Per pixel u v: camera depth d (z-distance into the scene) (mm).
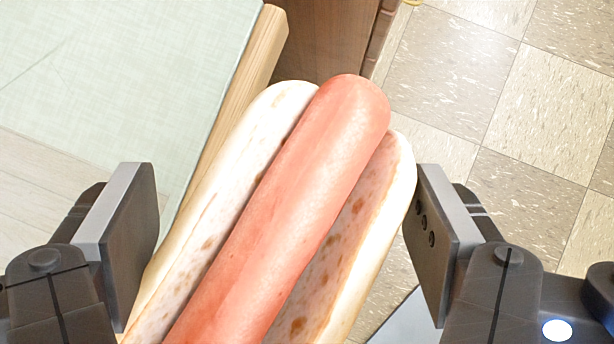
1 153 309
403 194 117
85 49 313
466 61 1076
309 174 112
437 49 1078
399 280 1055
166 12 313
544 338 91
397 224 119
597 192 1059
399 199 117
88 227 100
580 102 1068
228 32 312
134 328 115
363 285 118
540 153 1064
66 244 93
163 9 313
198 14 313
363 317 1052
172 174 308
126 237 108
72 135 310
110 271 99
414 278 1055
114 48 312
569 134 1065
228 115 309
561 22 1077
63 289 83
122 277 105
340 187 115
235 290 111
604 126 1065
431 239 112
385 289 1054
